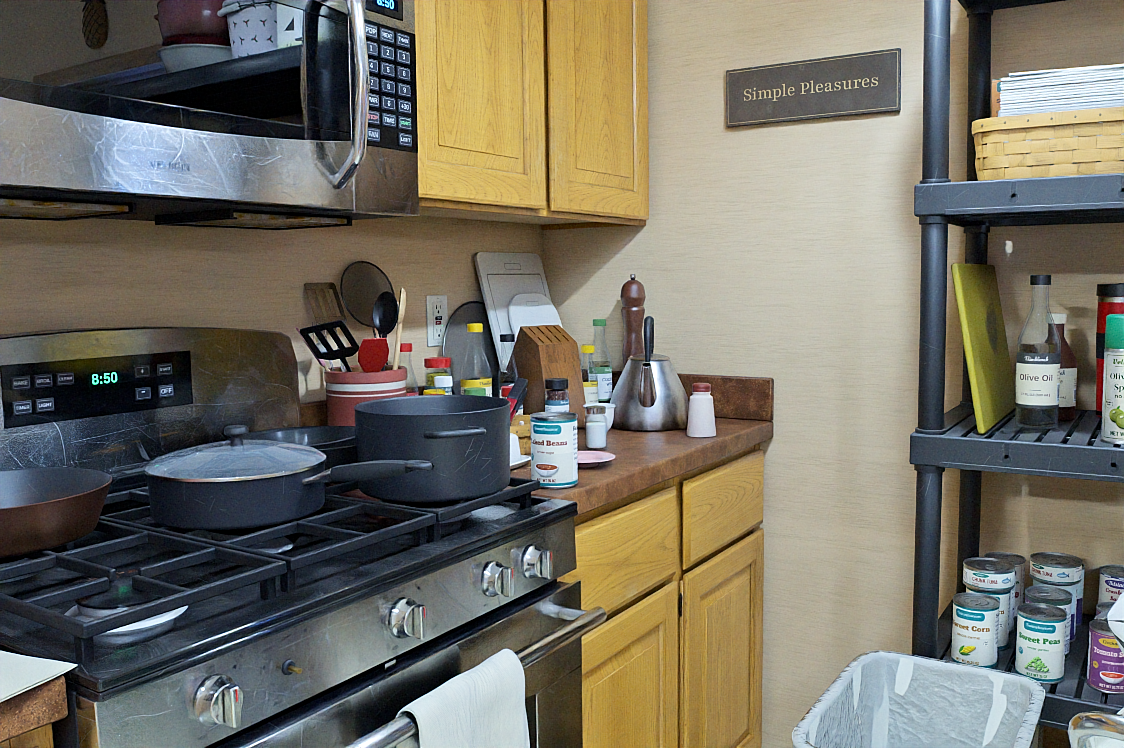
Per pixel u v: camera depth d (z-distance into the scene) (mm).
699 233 2273
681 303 2314
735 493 2062
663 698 1811
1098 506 1862
